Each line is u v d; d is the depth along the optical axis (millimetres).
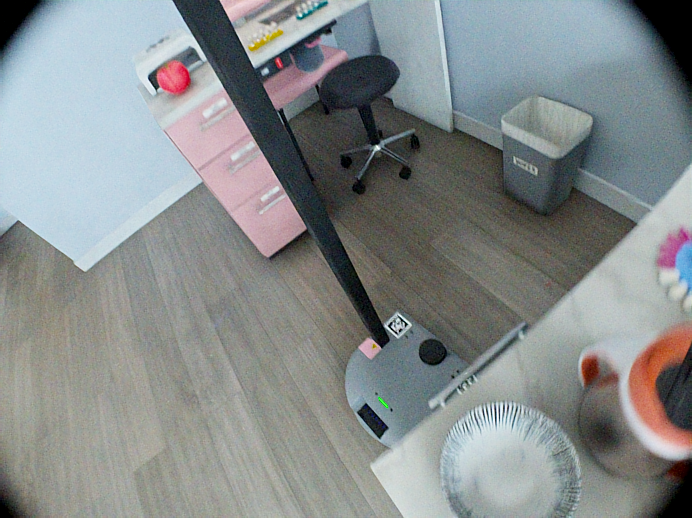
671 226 344
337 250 668
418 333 1015
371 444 1042
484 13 1122
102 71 1545
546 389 309
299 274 1497
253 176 1236
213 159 1126
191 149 1064
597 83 952
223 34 357
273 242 1466
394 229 1462
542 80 1116
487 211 1360
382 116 1926
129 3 1430
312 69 1295
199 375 1381
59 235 1882
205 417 1270
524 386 317
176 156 2002
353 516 949
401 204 1525
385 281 1338
